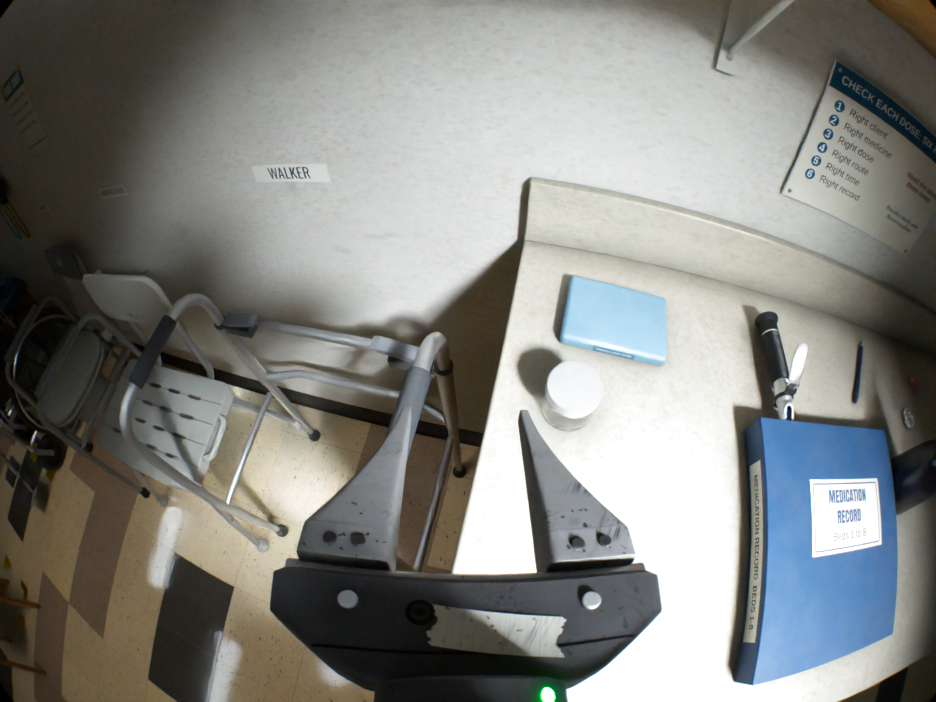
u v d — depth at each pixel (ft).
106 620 2.814
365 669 0.255
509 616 0.307
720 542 1.101
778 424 1.194
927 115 0.578
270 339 3.462
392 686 0.235
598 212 1.617
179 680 2.624
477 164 1.631
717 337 1.552
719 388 1.421
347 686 2.928
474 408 3.665
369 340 2.585
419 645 0.279
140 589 3.196
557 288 1.695
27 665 1.685
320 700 2.803
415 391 1.758
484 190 1.742
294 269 2.514
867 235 1.213
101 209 2.271
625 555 0.372
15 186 2.043
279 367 3.955
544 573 0.375
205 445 2.852
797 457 1.117
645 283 1.713
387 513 0.411
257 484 4.110
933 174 0.736
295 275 2.568
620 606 0.314
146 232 2.451
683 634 0.944
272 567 3.599
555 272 1.745
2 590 2.304
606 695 0.860
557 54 1.140
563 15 1.004
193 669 2.758
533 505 0.467
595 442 1.329
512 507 1.221
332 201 1.960
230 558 3.605
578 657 0.271
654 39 0.983
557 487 0.459
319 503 4.025
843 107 0.824
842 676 0.663
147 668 2.596
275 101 1.465
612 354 1.495
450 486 4.148
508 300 2.344
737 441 1.296
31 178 1.946
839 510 0.977
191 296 2.222
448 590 0.329
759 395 1.394
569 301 1.584
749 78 0.958
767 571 0.918
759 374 1.447
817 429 1.166
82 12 0.773
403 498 4.077
